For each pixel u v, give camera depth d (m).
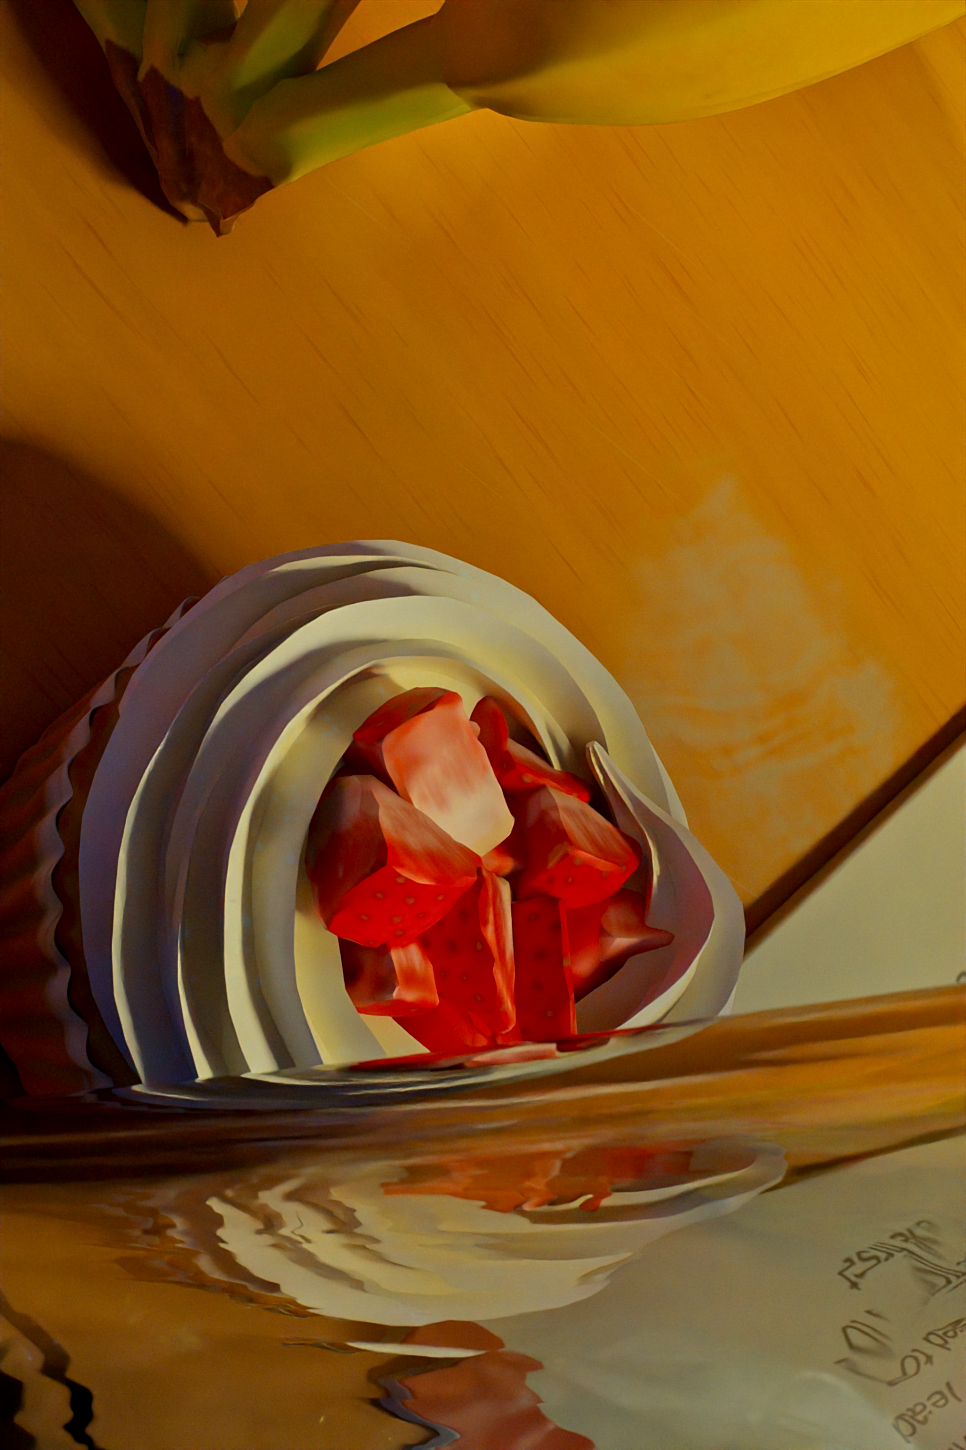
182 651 0.197
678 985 0.202
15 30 0.242
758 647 0.296
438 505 0.267
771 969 0.280
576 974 0.202
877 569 0.316
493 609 0.212
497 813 0.199
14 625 0.227
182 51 0.235
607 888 0.204
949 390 0.336
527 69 0.214
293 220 0.262
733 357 0.306
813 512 0.309
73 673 0.231
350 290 0.265
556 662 0.210
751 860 0.287
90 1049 0.192
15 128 0.240
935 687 0.318
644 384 0.293
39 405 0.235
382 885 0.183
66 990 0.192
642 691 0.281
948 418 0.334
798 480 0.309
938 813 0.307
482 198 0.282
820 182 0.327
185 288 0.250
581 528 0.281
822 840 0.297
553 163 0.292
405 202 0.274
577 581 0.278
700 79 0.213
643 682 0.282
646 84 0.213
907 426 0.327
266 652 0.198
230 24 0.238
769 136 0.322
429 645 0.205
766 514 0.303
